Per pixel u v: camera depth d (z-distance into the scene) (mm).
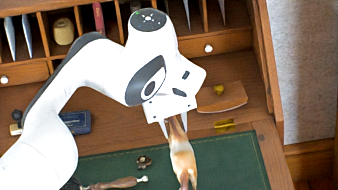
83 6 2366
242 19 2288
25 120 1586
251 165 2031
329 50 2633
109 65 1650
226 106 2158
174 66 1735
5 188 1459
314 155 2901
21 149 1501
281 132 2143
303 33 2576
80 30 2208
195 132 2122
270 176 2003
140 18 1660
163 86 1750
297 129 2840
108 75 1648
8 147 2135
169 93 1766
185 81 1748
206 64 2293
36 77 2284
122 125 2158
